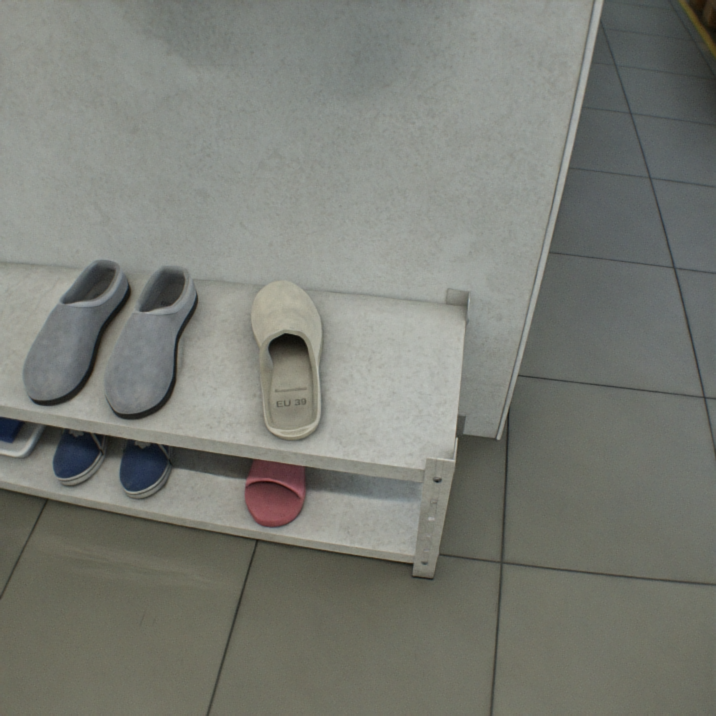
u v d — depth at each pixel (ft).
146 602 3.160
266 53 2.232
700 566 3.204
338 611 3.128
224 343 2.882
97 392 2.707
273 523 3.111
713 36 8.171
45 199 2.952
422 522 2.751
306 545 3.176
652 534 3.345
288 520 3.141
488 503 3.513
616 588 3.154
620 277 4.728
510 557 3.296
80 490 3.308
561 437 3.789
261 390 2.699
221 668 2.940
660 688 2.801
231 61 2.276
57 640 3.014
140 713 2.789
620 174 5.674
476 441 3.788
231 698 2.845
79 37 2.274
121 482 3.228
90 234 3.086
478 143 2.372
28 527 3.439
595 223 5.175
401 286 3.006
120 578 3.246
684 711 2.718
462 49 2.102
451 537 3.384
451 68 2.163
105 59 2.336
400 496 3.266
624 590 3.144
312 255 2.954
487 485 3.589
